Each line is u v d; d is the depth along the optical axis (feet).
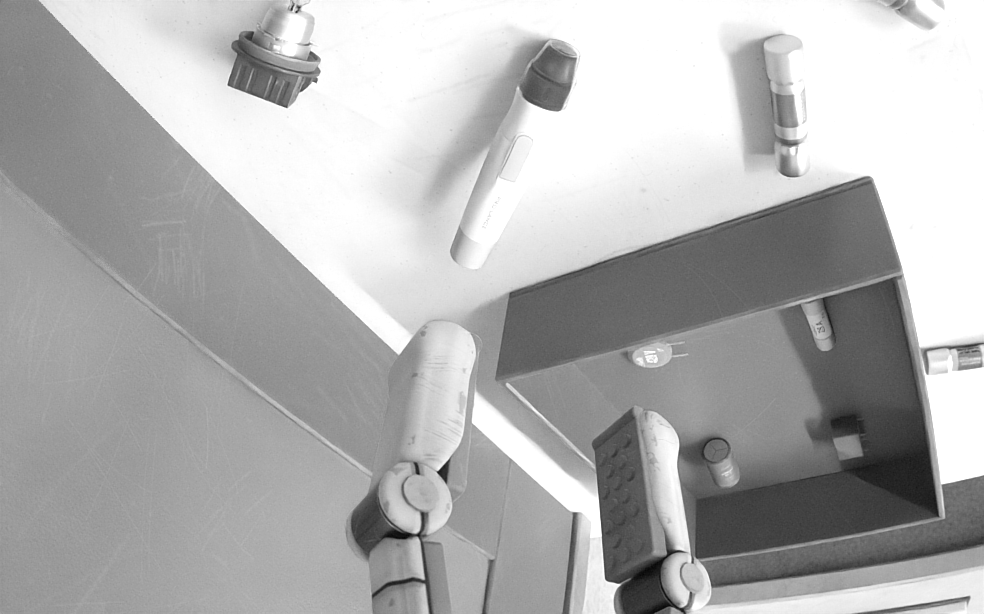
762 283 0.813
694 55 0.726
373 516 0.348
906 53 0.661
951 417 1.181
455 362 0.420
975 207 0.800
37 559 0.635
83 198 0.771
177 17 0.770
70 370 0.728
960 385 1.100
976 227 0.825
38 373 0.691
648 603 0.412
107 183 0.806
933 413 1.179
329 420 1.066
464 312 1.151
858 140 0.766
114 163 0.820
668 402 1.247
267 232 1.040
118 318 0.800
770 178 0.840
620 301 0.939
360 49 0.786
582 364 1.193
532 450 1.489
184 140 0.933
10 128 0.692
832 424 1.210
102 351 0.771
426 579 0.323
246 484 0.915
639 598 0.417
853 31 0.658
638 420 0.485
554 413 1.089
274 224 1.049
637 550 0.423
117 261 0.800
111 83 0.831
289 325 1.039
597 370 1.201
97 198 0.789
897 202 0.825
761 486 1.460
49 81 0.746
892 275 0.712
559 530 1.616
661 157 0.847
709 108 0.777
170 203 0.890
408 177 0.937
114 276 0.796
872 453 1.295
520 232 0.989
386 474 0.348
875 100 0.718
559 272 1.042
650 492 0.445
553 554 1.566
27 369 0.680
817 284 0.763
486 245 0.891
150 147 0.875
